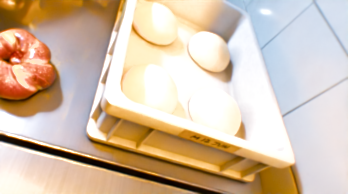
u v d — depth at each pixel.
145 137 0.333
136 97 0.375
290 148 0.381
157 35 0.498
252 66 0.515
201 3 0.586
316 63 0.447
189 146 0.361
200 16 0.613
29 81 0.321
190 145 0.358
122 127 0.331
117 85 0.292
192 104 0.444
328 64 0.424
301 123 0.433
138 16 0.498
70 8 0.477
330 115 0.390
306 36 0.489
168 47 0.535
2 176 0.276
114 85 0.290
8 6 0.411
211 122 0.420
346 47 0.405
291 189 0.408
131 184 0.339
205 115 0.423
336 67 0.409
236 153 0.348
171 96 0.394
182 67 0.519
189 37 0.597
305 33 0.494
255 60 0.512
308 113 0.427
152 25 0.491
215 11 0.600
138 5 0.572
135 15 0.505
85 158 0.338
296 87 0.469
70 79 0.388
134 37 0.501
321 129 0.396
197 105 0.434
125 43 0.340
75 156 0.336
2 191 0.269
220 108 0.424
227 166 0.391
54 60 0.394
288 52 0.518
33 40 0.354
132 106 0.285
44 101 0.348
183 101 0.463
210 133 0.319
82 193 0.304
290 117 0.458
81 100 0.376
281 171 0.436
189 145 0.359
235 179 0.430
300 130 0.430
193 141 0.349
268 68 0.557
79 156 0.335
